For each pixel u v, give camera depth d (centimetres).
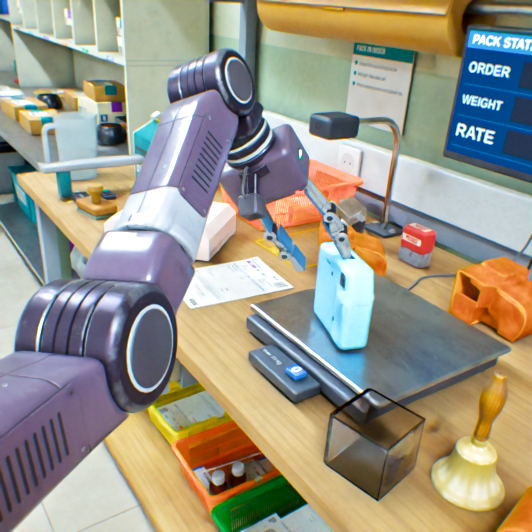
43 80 320.4
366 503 63.9
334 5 119.9
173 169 50.9
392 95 140.5
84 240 124.6
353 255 82.5
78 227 131.0
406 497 65.0
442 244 138.6
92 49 215.4
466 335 88.8
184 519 142.9
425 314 94.1
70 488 172.3
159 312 43.4
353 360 80.9
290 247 77.1
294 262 78.5
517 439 74.9
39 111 233.1
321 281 87.3
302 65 167.1
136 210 50.0
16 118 240.8
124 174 169.7
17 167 319.4
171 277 47.3
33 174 164.5
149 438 167.8
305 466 68.4
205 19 198.8
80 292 41.6
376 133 148.7
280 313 91.6
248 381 82.7
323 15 124.4
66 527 159.9
